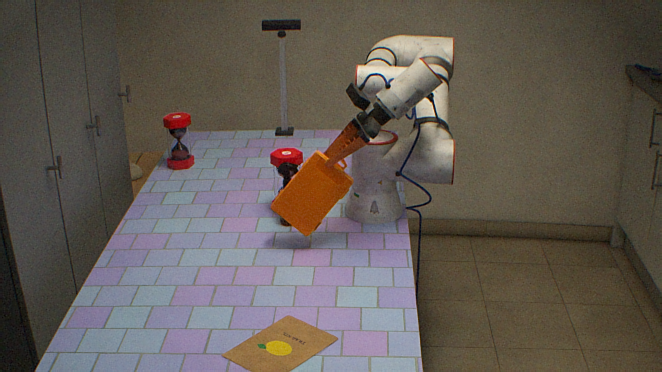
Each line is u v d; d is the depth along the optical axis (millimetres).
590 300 3130
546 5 2933
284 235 1943
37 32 1566
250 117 3319
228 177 2263
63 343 1572
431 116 1954
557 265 3370
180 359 1519
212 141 2528
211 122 3338
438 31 3046
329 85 3218
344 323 1614
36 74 1594
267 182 2223
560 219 3531
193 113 3315
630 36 2970
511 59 3096
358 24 3048
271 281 1757
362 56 3133
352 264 1816
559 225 3539
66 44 1749
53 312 1818
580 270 3335
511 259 3411
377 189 1951
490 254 3448
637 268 3330
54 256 1808
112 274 1802
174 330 1603
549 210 3508
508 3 2945
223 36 3100
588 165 3359
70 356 1534
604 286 3224
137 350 1547
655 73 2781
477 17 2995
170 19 3055
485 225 3564
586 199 3460
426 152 1889
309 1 2996
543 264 3376
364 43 3098
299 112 3298
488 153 3363
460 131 3311
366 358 1514
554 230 3556
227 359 1517
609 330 2949
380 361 1505
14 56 1462
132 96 3270
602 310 3068
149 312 1661
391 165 1907
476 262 3387
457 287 3212
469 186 3464
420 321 3006
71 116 1846
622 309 3075
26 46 1514
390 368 1487
